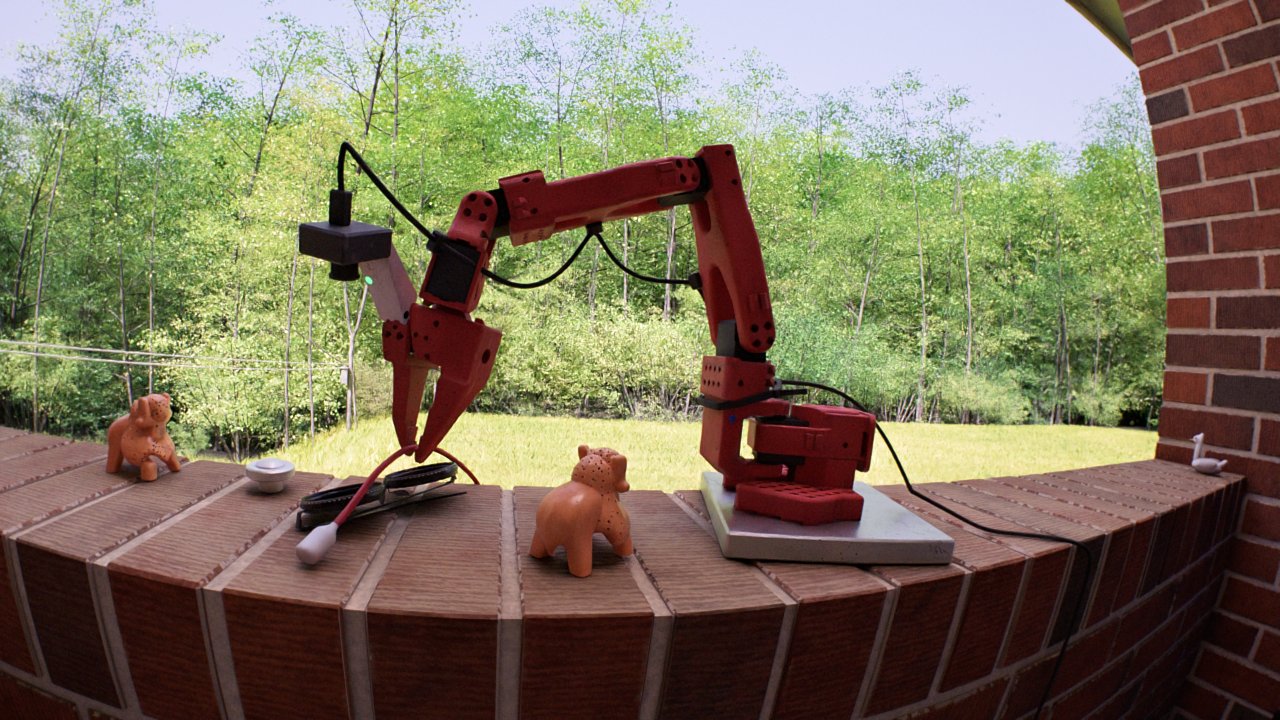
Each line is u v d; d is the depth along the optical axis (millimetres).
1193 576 337
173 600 176
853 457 310
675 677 212
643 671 210
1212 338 465
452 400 294
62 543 172
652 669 214
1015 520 327
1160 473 455
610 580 240
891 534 265
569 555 245
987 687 256
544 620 202
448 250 268
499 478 4840
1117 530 275
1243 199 374
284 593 188
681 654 211
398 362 295
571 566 244
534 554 262
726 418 315
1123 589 288
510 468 5296
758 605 218
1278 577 269
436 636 194
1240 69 310
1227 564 379
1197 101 426
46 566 162
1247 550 345
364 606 196
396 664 192
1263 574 300
